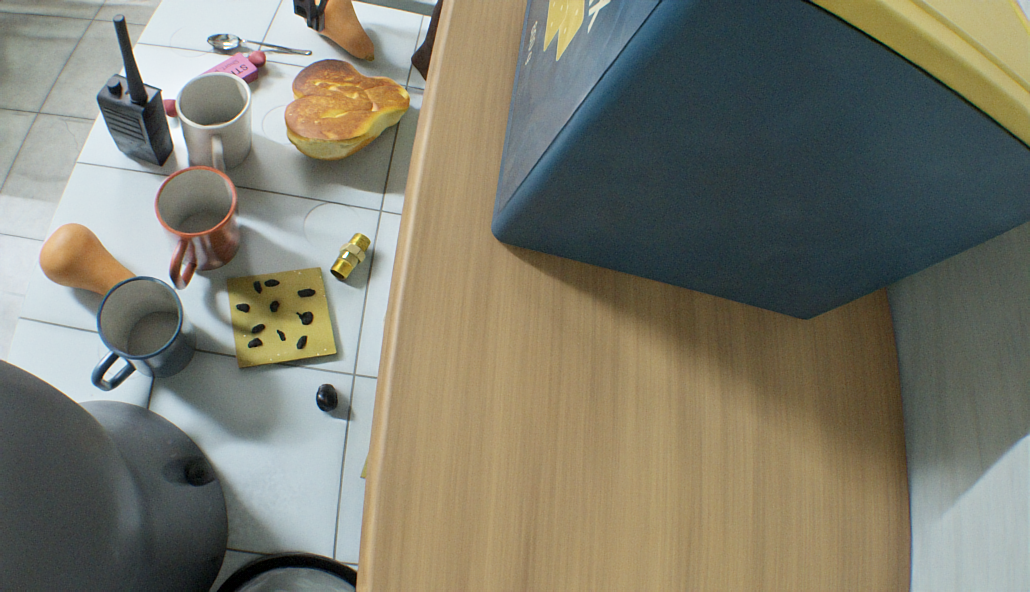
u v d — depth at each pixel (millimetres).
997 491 179
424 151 193
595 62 125
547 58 169
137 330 538
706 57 104
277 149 660
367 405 599
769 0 88
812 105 111
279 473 547
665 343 197
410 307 173
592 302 193
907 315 242
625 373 189
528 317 184
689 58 105
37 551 153
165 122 563
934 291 229
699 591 171
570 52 147
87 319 528
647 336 196
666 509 177
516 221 174
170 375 534
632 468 178
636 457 180
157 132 550
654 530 174
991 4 117
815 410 210
